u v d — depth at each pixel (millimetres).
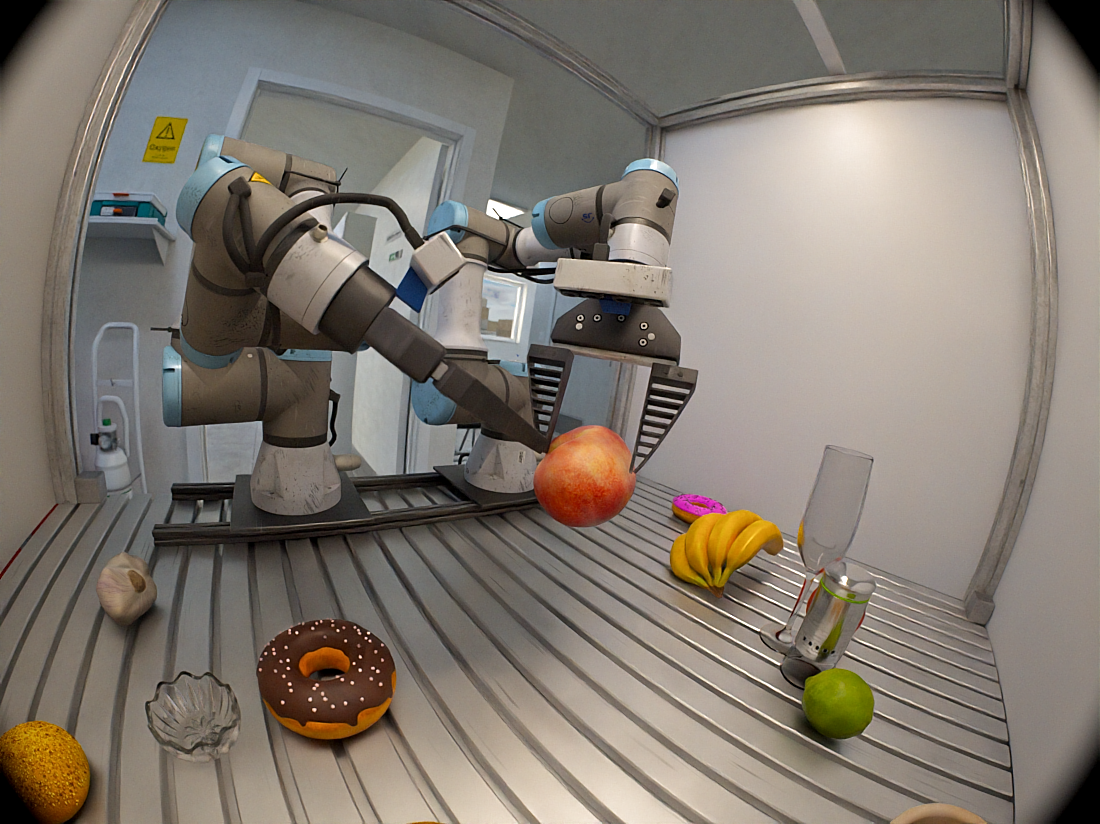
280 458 411
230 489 449
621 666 316
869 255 522
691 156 793
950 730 167
